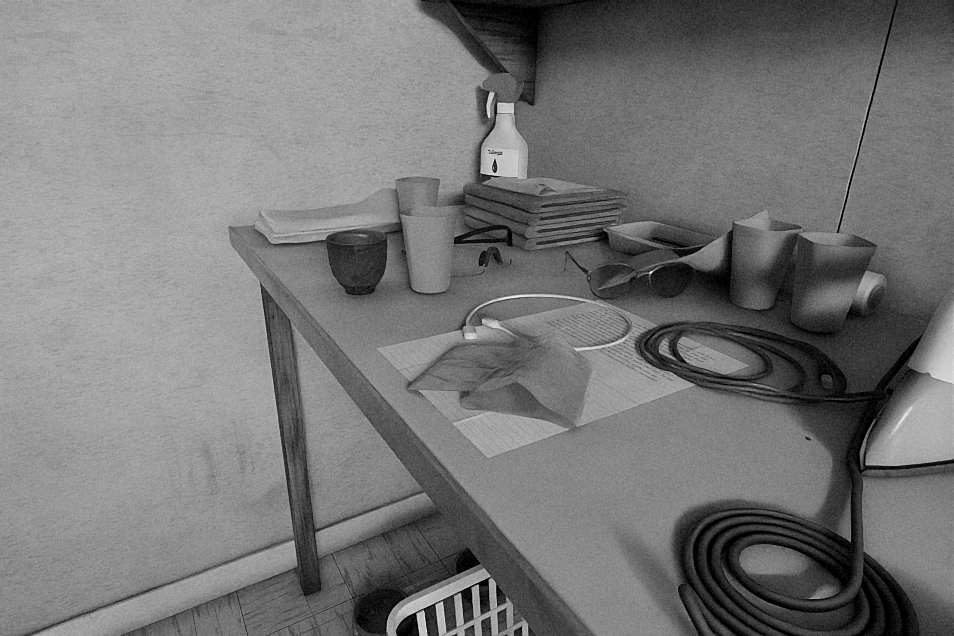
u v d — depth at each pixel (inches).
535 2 41.70
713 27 33.12
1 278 36.47
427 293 28.41
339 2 41.36
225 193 41.62
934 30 24.46
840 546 12.75
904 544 13.16
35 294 37.69
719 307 27.41
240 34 38.84
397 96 45.82
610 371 20.97
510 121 45.65
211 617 50.12
